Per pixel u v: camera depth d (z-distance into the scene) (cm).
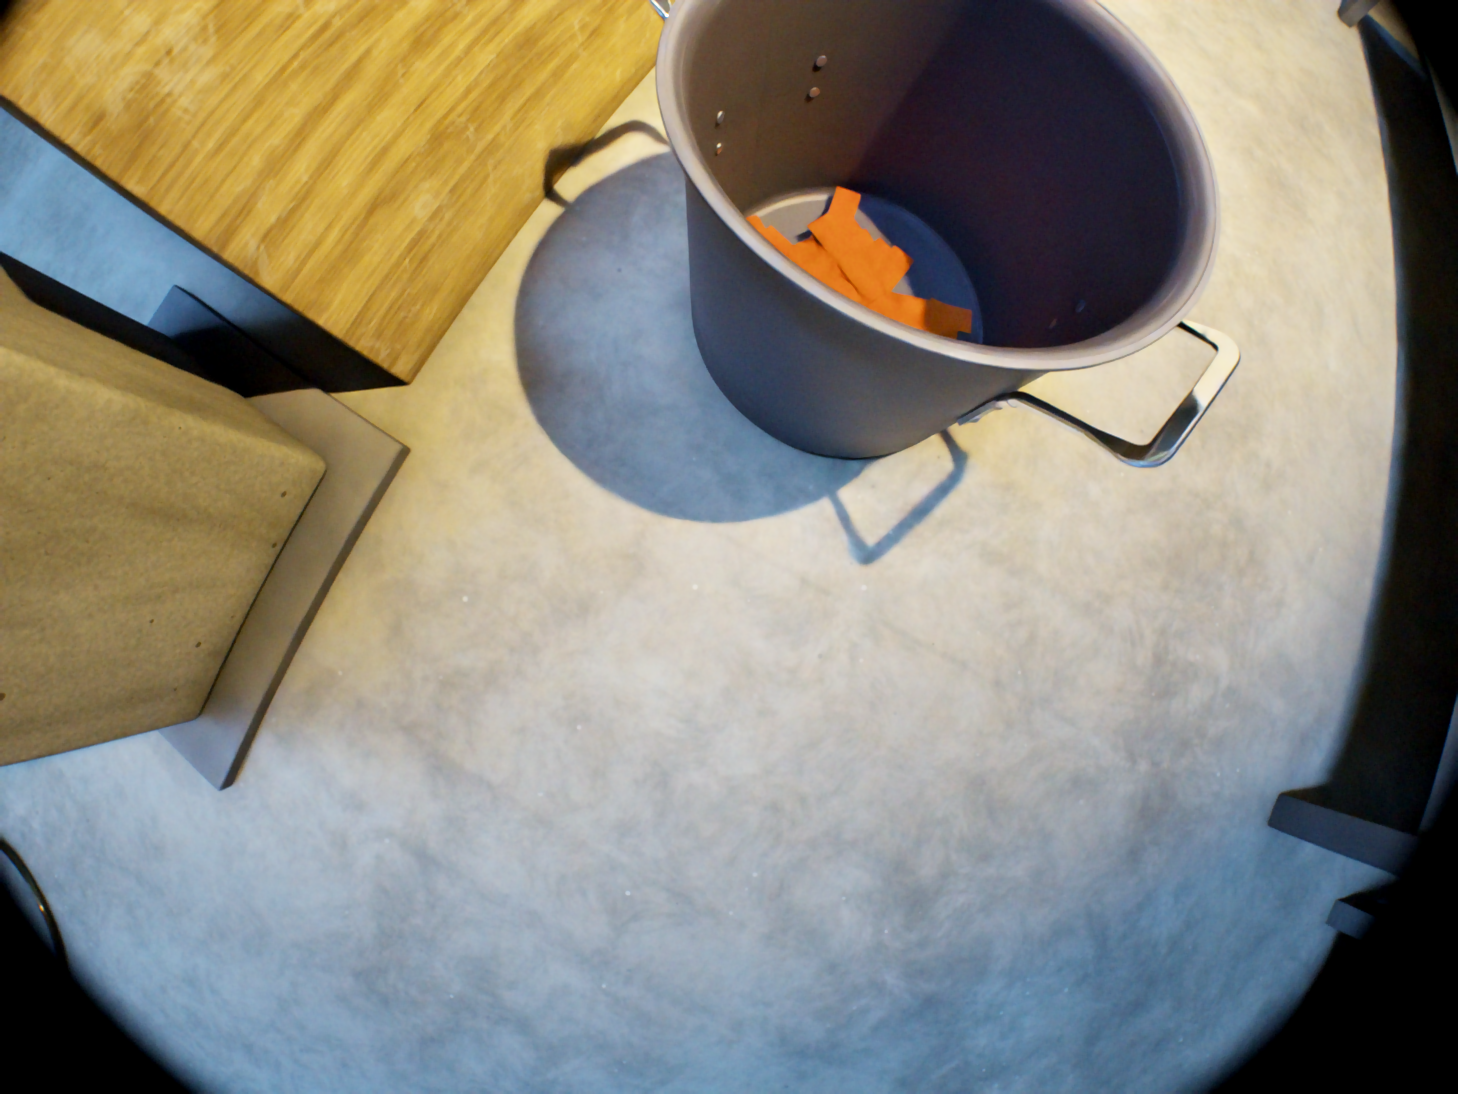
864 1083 37.2
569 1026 38.5
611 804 43.3
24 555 21.3
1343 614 46.4
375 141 32.2
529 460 49.2
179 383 35.4
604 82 52.0
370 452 47.2
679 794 43.5
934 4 32.3
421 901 40.8
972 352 21.3
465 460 49.2
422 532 47.8
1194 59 63.3
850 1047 38.2
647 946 40.5
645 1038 38.4
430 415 50.0
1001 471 49.5
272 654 43.2
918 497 49.0
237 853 40.7
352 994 38.2
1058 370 21.4
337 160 30.3
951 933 40.7
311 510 46.0
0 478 18.8
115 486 26.2
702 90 31.0
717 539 48.0
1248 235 56.4
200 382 40.4
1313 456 50.4
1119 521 48.7
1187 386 51.7
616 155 56.0
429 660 45.5
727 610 46.8
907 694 45.4
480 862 41.8
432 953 39.7
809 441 45.1
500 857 42.0
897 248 52.2
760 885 41.9
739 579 47.4
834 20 34.2
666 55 24.5
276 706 44.1
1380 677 44.7
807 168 50.6
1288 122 61.9
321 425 47.6
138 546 29.4
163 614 33.4
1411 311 55.6
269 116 24.4
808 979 39.9
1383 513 49.0
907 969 40.0
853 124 45.1
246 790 42.2
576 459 49.3
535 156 49.2
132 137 18.3
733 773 44.0
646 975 39.9
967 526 48.5
